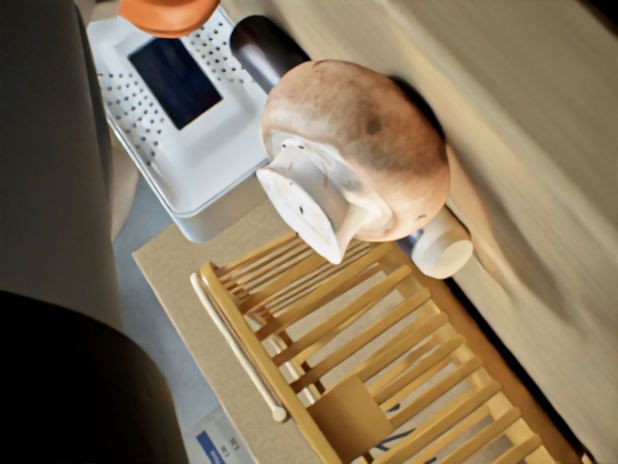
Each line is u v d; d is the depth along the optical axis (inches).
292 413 11.63
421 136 7.13
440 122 7.21
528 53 6.05
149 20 11.36
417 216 7.50
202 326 20.55
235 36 11.77
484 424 17.87
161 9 11.17
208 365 20.11
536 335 9.52
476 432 17.85
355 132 7.00
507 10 6.21
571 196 5.62
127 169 6.27
